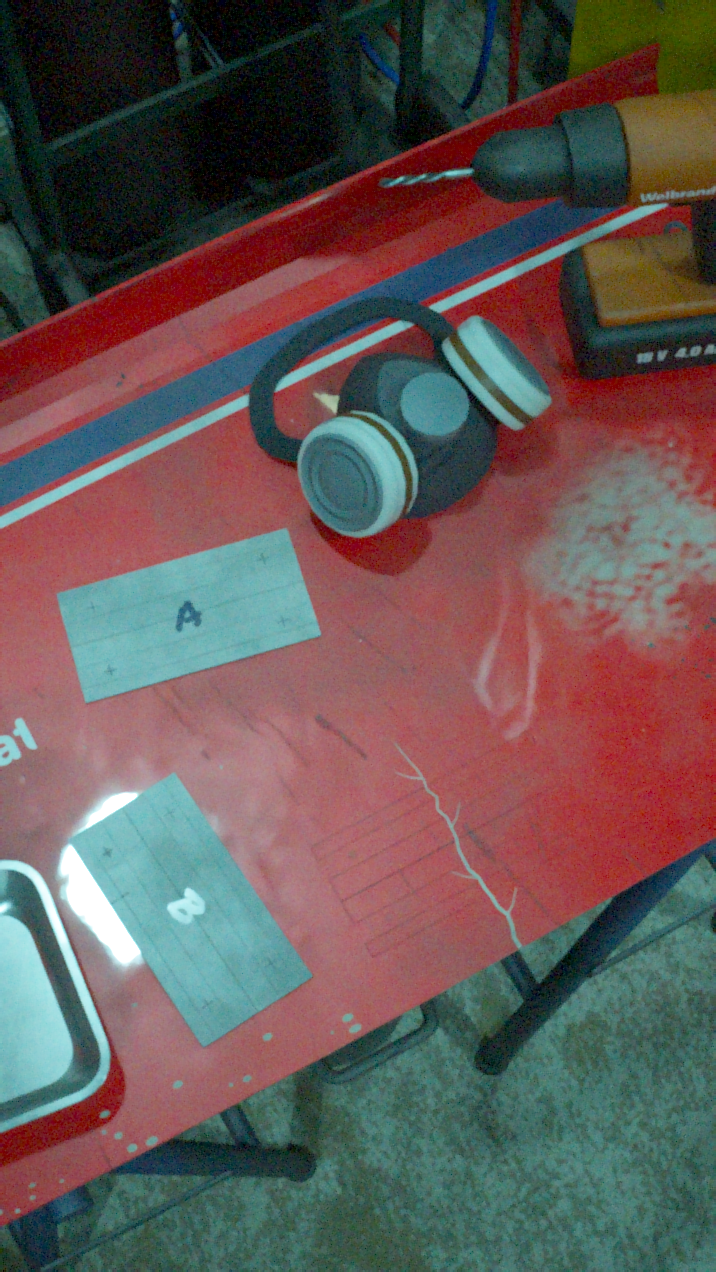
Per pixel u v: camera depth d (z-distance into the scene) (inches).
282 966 42.71
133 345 48.24
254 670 45.39
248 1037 42.20
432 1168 71.61
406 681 45.23
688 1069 72.80
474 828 43.89
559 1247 70.39
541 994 63.53
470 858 43.63
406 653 45.49
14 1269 70.35
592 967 59.35
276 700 45.11
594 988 74.07
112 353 48.13
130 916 43.18
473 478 46.44
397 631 45.70
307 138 83.44
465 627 45.71
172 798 44.19
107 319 47.43
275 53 75.06
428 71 90.33
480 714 44.90
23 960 42.51
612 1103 72.39
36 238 85.07
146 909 43.23
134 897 43.34
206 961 42.77
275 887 43.46
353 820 44.01
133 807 44.12
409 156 47.92
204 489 47.15
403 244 49.59
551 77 90.12
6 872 42.20
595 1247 70.35
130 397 48.14
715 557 46.25
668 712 44.84
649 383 48.06
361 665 45.40
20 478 47.34
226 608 45.90
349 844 43.80
